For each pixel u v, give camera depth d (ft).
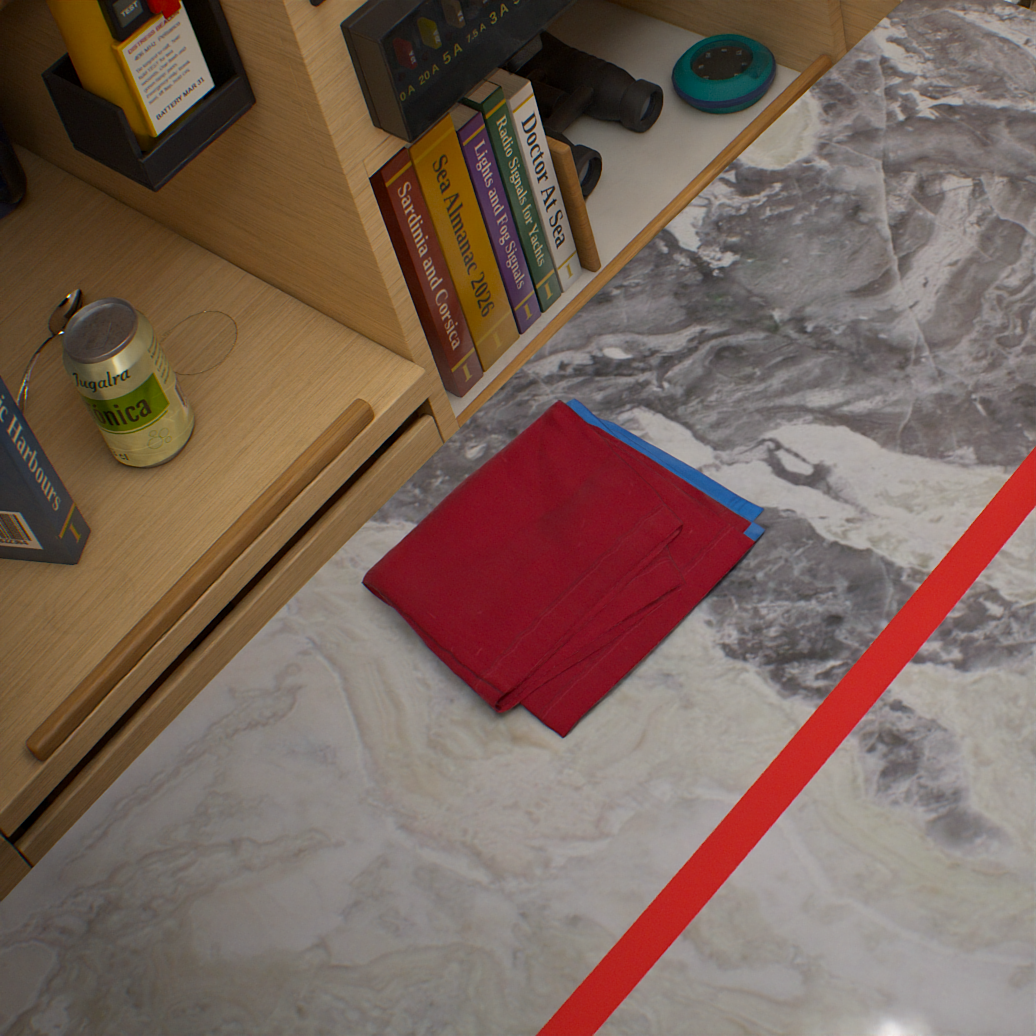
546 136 4.875
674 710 3.550
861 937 3.220
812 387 3.999
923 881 3.275
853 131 4.472
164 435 4.276
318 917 3.345
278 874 3.408
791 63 5.572
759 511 3.808
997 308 4.079
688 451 3.930
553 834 3.410
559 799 3.455
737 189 4.393
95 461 4.386
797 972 3.192
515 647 3.608
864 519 3.775
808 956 3.209
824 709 3.515
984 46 4.614
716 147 5.411
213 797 3.526
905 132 4.450
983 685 3.509
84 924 3.371
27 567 4.205
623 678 3.606
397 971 3.263
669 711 3.549
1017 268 4.144
